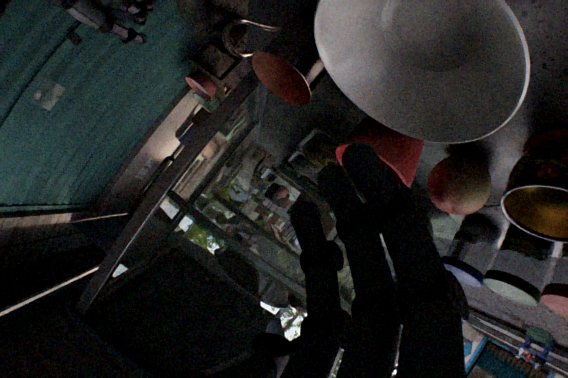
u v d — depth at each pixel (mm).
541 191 158
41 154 1206
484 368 4042
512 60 89
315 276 88
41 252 1588
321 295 82
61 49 901
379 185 72
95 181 2001
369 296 69
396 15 165
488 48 115
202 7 1704
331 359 61
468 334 4869
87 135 1549
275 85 299
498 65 108
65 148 1382
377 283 70
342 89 219
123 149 2158
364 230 83
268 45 229
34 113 980
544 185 114
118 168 2305
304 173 707
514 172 153
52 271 1559
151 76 1818
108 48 1220
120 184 2400
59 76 1002
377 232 82
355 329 61
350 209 89
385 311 61
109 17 216
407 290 55
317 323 76
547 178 115
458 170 229
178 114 2634
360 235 82
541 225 152
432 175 263
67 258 1910
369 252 77
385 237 68
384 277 70
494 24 90
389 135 237
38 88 910
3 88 725
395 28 177
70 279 1426
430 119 186
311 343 67
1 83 706
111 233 2167
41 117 1049
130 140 2177
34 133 1052
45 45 807
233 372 59
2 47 617
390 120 214
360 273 75
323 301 80
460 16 125
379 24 179
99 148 1795
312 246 95
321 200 968
